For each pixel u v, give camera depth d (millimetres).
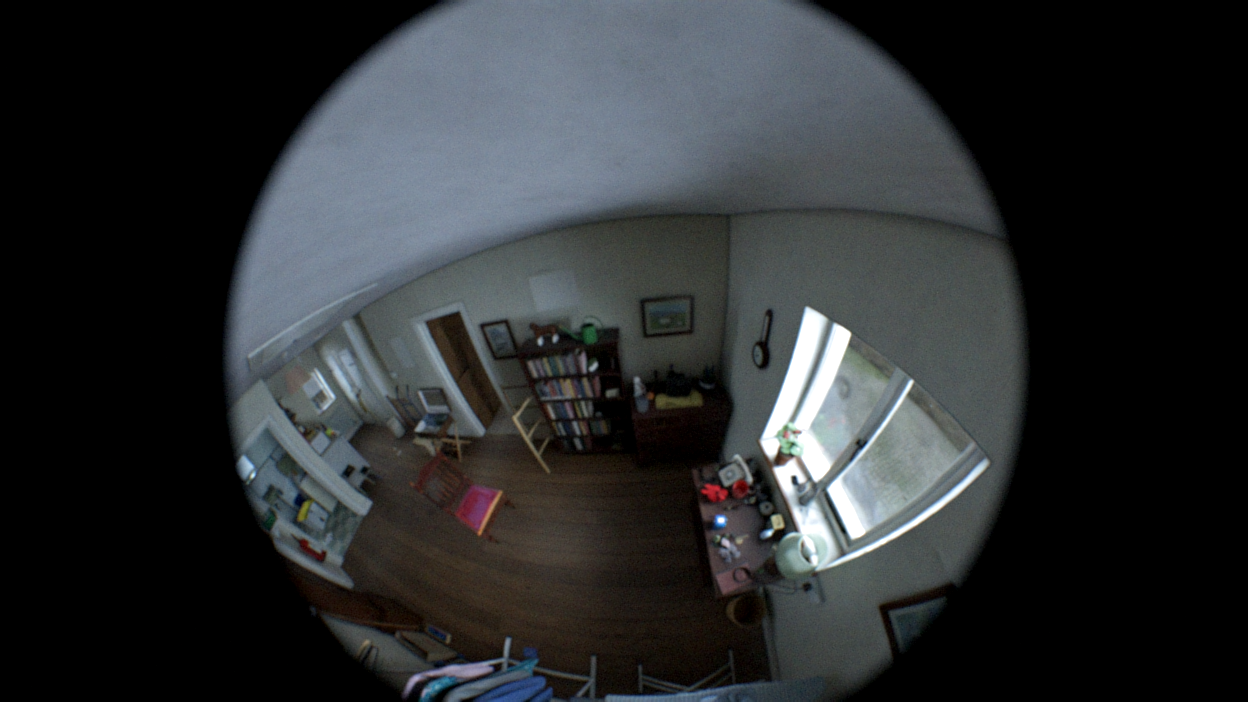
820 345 940
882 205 257
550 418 2224
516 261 1598
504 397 2389
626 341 2015
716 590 751
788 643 463
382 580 806
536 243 1530
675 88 97
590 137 186
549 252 1576
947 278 169
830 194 341
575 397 2061
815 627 374
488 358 2109
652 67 73
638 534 1678
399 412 2806
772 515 1038
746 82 75
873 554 312
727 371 1973
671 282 1720
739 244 1373
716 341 2011
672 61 65
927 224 180
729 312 1781
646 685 527
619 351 1834
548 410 2161
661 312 1851
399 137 62
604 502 1994
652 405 1969
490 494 1655
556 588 1253
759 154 223
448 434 2896
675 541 1575
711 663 613
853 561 386
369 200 110
